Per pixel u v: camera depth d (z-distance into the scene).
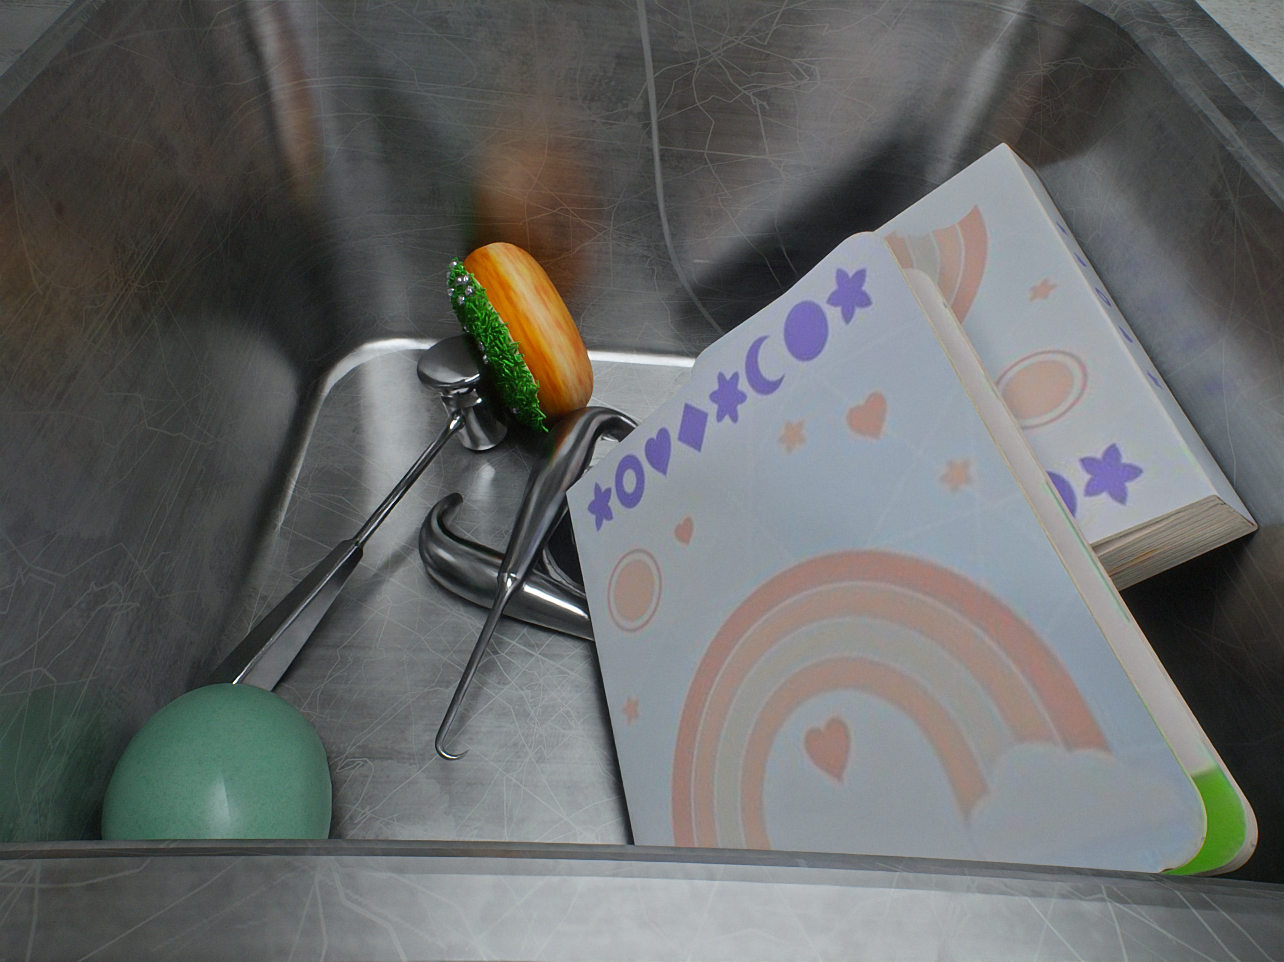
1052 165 0.349
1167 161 0.287
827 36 0.356
